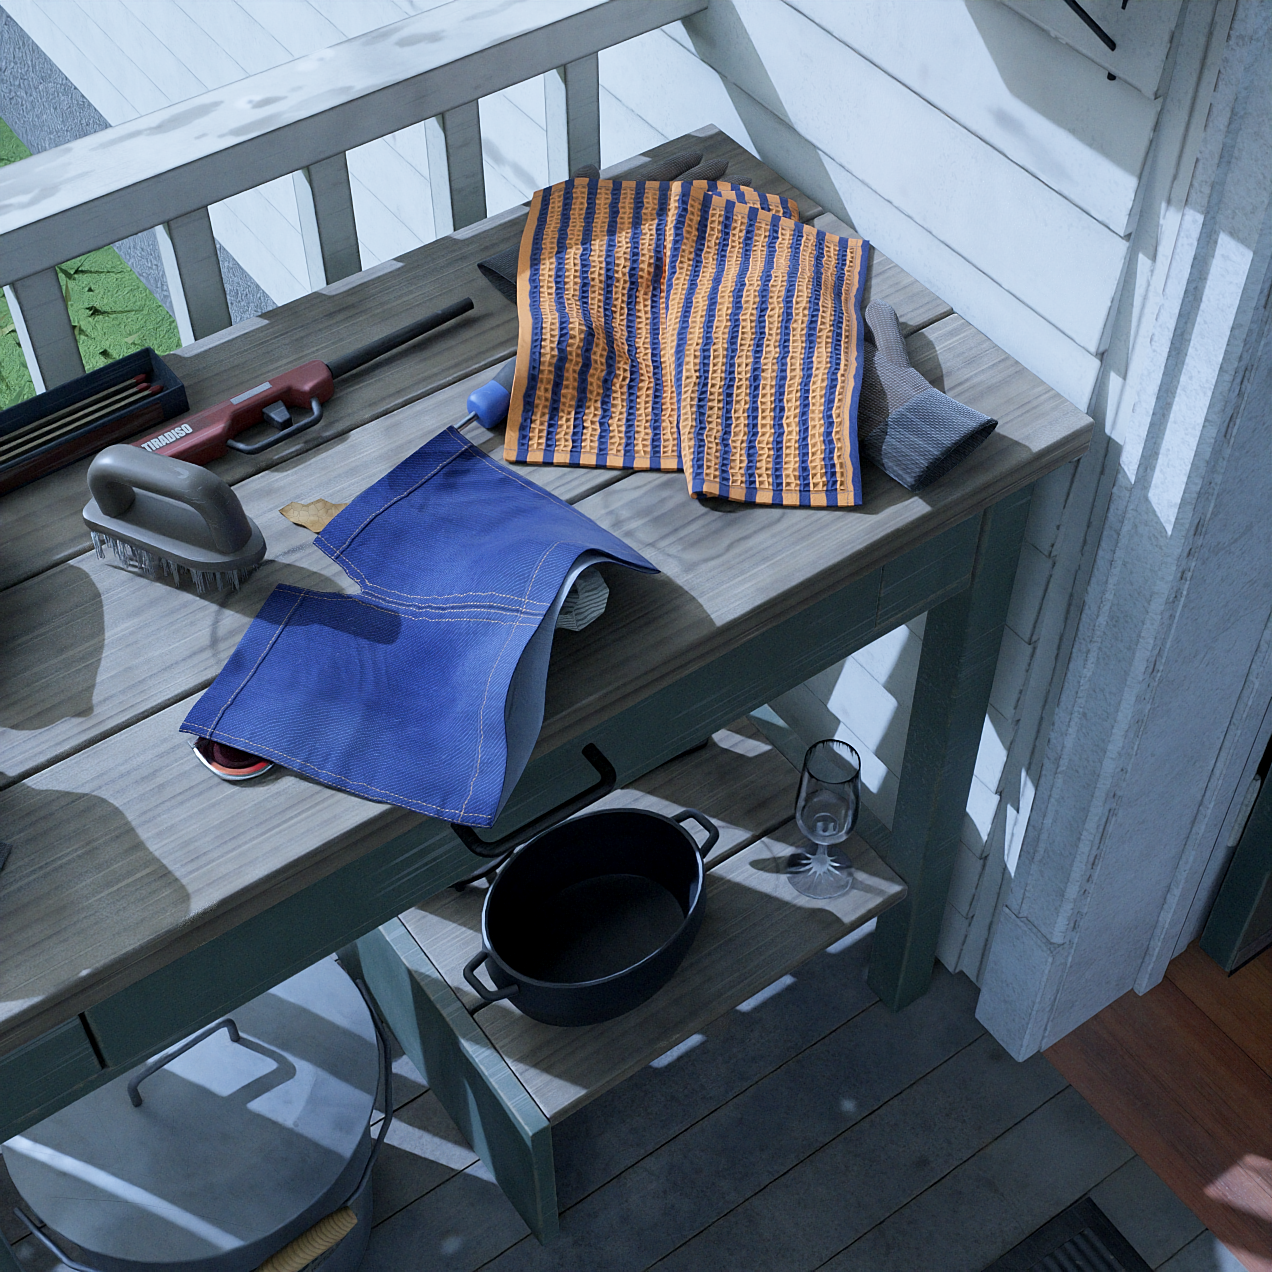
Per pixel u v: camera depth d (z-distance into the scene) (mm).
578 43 1469
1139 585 1381
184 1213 1470
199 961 1135
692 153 1505
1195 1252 1738
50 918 1061
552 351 1325
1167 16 1131
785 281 1371
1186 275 1191
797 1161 1798
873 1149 1806
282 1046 1558
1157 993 1915
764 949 1695
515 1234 1752
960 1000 1910
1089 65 1208
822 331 1336
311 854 1091
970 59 1293
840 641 1357
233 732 1133
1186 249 1181
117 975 1052
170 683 1173
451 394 1345
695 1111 1832
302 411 1334
